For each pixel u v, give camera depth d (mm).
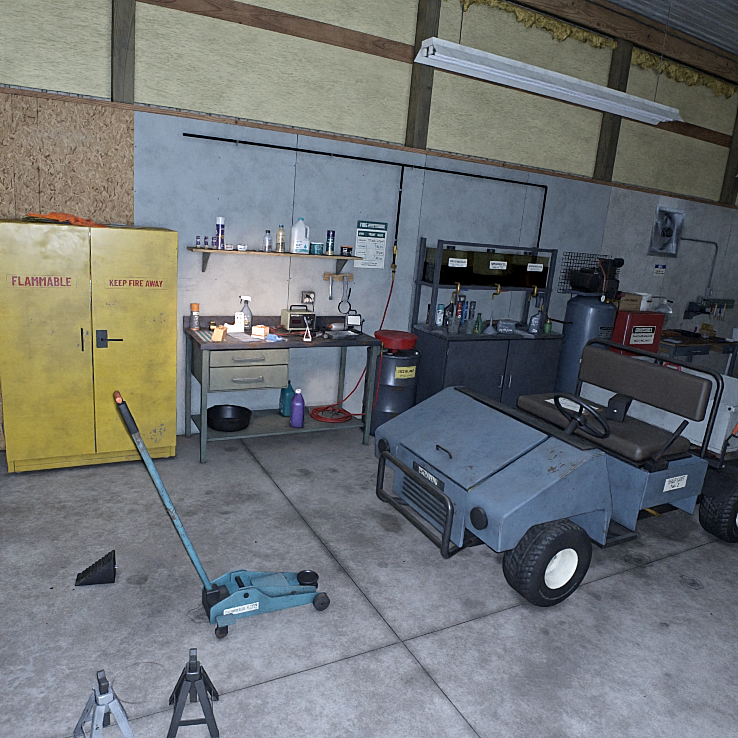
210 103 4343
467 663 2514
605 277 5848
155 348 3981
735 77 6752
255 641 2534
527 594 2839
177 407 4685
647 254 6843
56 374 3726
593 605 2992
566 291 5952
